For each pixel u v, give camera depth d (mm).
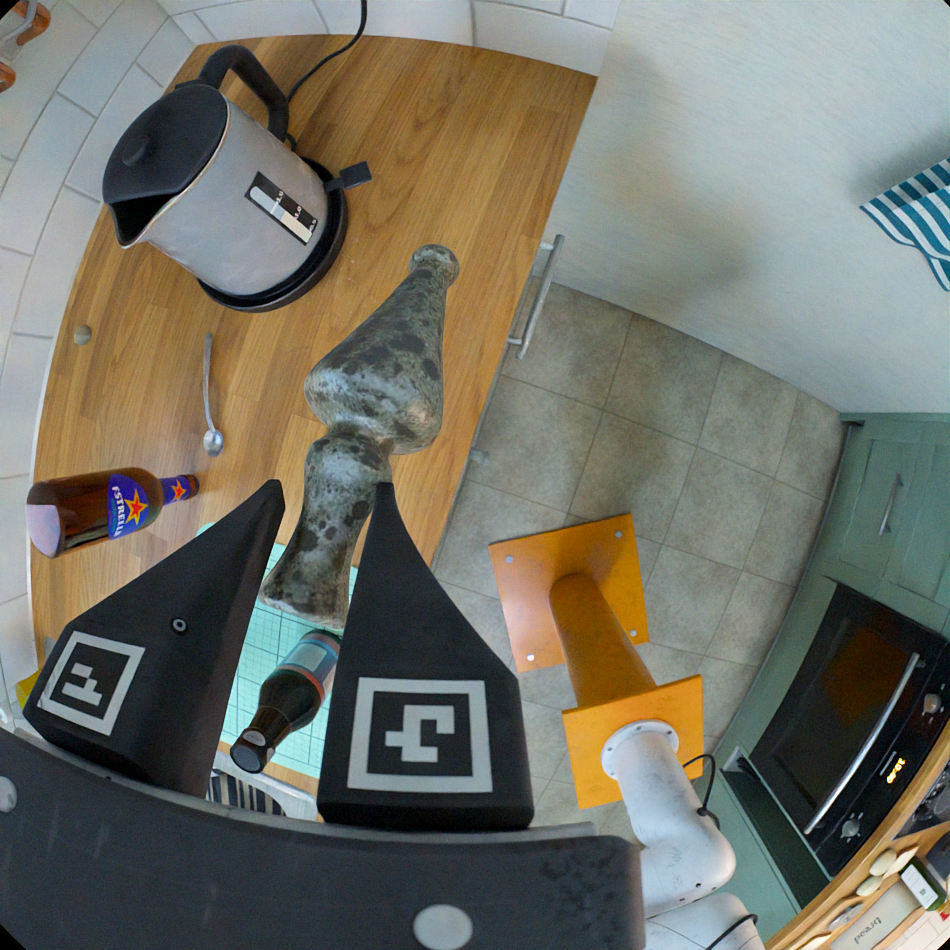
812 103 305
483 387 460
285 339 460
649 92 424
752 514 1370
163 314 461
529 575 1392
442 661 70
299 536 119
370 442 129
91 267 456
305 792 511
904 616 825
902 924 389
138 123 227
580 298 1327
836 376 1057
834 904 541
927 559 794
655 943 274
